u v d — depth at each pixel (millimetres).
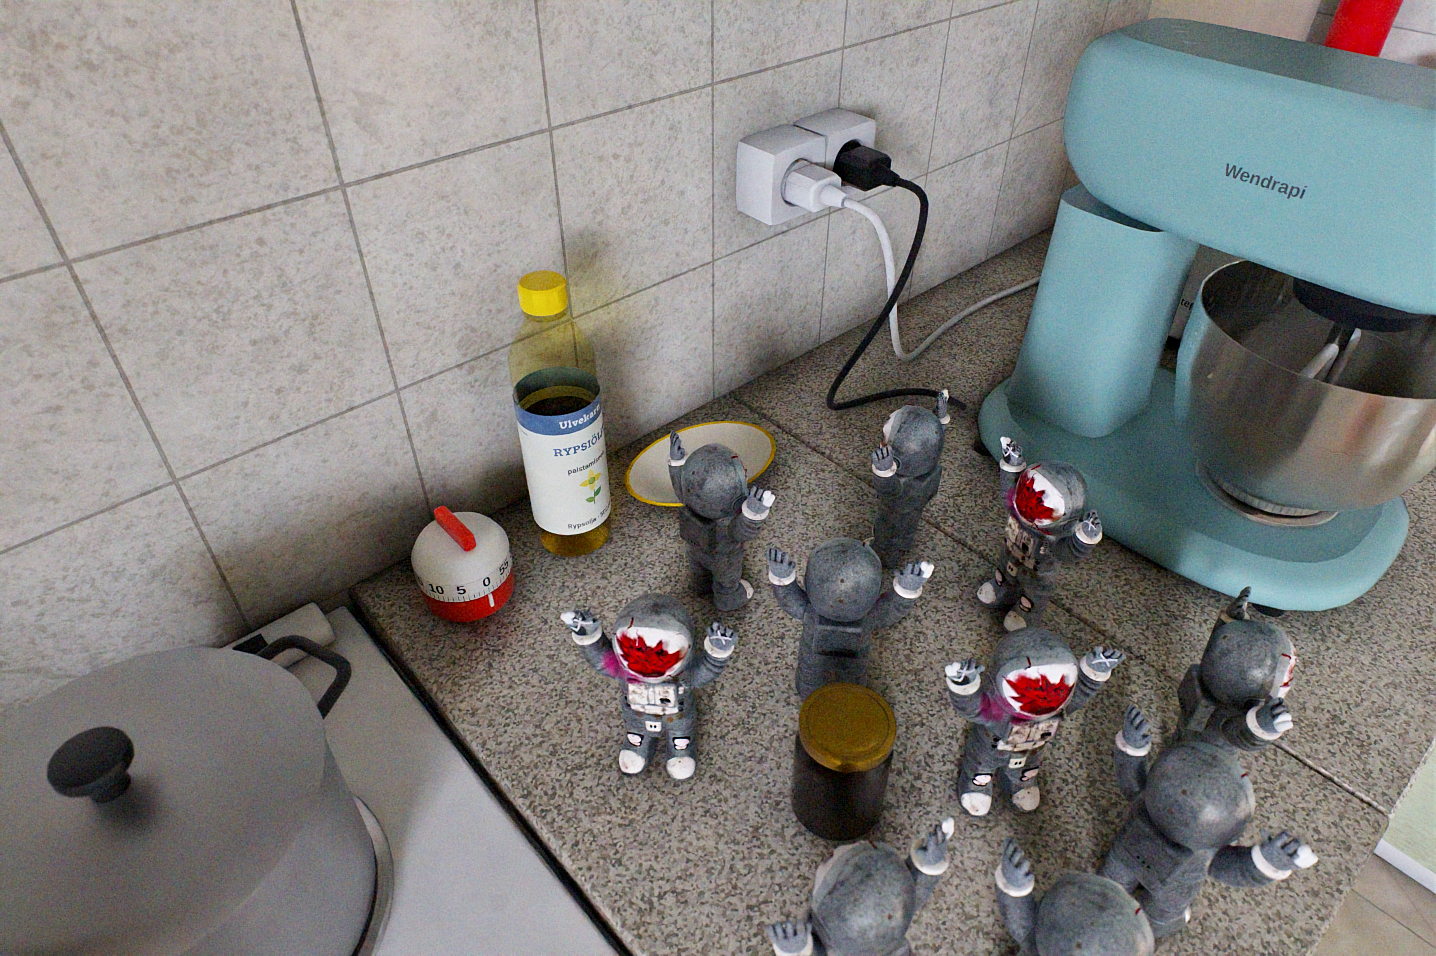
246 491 614
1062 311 774
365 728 626
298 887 441
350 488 669
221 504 607
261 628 664
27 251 468
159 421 553
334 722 629
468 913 531
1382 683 652
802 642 604
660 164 719
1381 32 1378
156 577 600
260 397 589
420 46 551
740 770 594
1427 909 1432
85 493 544
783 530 767
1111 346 759
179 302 529
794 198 760
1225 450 680
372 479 678
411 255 613
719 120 738
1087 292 750
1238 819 434
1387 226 568
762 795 581
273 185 532
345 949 494
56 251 476
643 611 513
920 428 652
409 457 691
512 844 563
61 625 573
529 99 616
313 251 567
